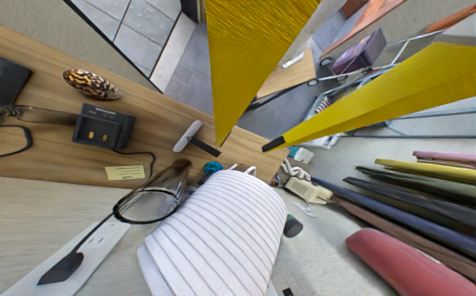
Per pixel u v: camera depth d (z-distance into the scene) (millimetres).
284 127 1419
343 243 393
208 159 342
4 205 171
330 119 54
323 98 1361
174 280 77
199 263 87
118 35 720
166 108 265
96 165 254
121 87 227
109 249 158
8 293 103
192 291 75
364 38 979
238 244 105
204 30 856
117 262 151
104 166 260
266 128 1332
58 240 153
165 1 742
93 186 266
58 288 114
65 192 226
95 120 208
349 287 232
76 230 171
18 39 172
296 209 556
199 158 332
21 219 162
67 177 244
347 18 1218
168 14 765
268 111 1268
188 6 732
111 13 683
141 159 281
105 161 257
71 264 120
